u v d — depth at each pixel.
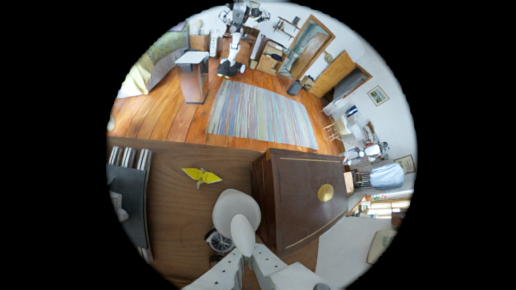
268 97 1.736
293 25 0.956
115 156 0.068
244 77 1.718
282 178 0.116
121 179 0.067
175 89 1.020
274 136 1.444
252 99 1.540
